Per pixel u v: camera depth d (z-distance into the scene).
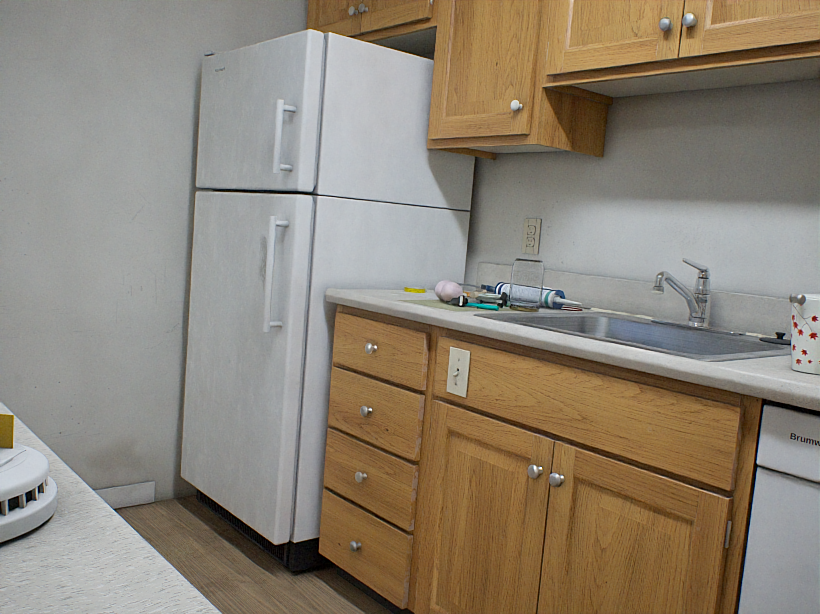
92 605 0.383
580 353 1.584
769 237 1.928
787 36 1.575
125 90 2.671
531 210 2.527
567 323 2.067
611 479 1.544
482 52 2.246
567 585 1.639
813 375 1.354
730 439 1.354
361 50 2.306
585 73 1.987
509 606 1.765
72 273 2.638
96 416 2.753
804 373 1.369
